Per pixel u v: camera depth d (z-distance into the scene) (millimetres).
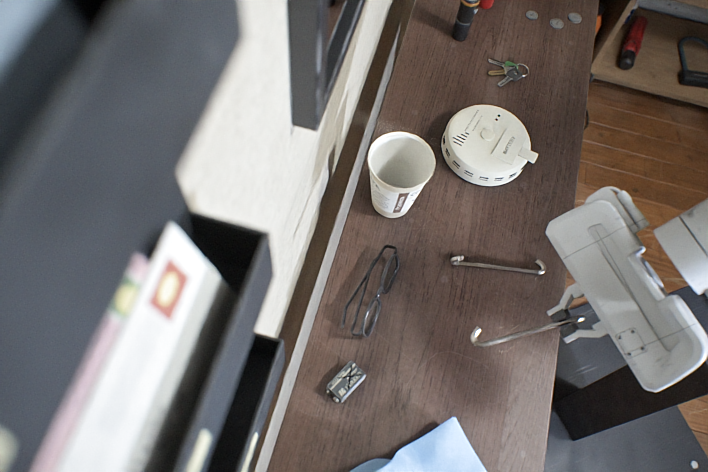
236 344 321
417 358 781
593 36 1060
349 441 729
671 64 2015
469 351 790
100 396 247
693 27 2101
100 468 253
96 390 244
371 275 828
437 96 975
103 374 247
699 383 1020
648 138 1984
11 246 105
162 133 154
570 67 1024
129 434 268
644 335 604
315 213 866
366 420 742
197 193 340
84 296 137
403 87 978
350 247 844
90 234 132
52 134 108
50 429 138
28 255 111
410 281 828
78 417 239
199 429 288
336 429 734
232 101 357
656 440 1537
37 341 122
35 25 131
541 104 983
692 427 1573
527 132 956
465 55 1018
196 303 307
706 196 1899
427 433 740
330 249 1260
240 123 384
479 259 851
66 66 141
